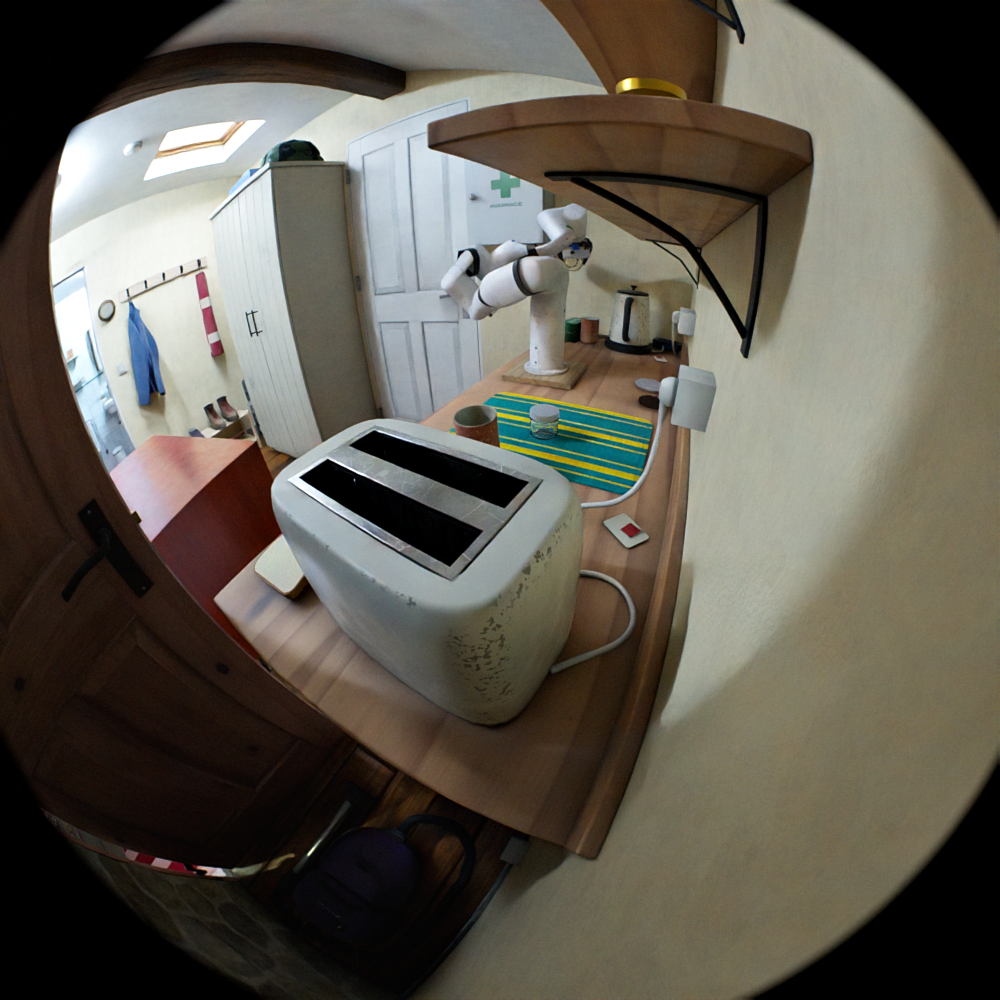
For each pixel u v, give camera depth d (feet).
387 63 2.190
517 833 2.243
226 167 3.863
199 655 1.459
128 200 2.207
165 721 1.147
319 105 3.000
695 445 1.489
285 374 5.694
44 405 0.452
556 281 2.453
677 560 1.099
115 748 0.689
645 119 0.277
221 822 1.363
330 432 6.469
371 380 7.078
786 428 0.413
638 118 0.280
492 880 1.820
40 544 0.495
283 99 2.285
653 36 0.410
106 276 2.879
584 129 0.339
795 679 0.219
